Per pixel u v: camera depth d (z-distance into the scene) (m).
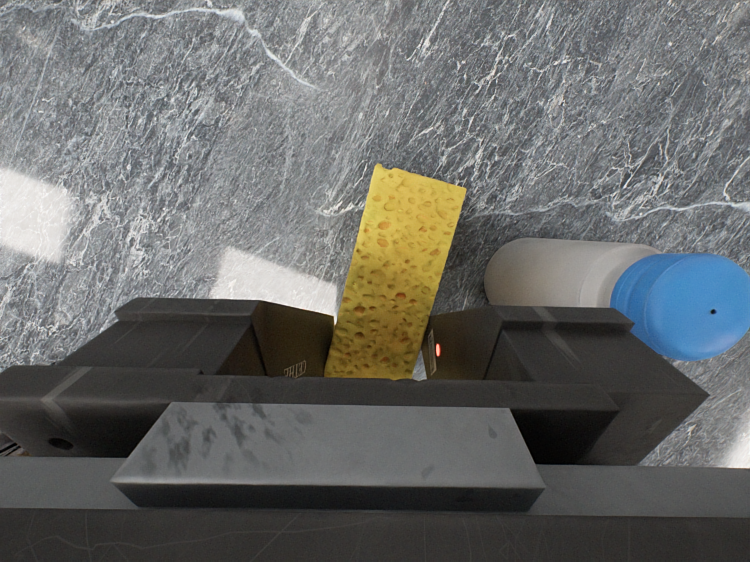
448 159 0.182
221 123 0.176
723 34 0.175
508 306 0.052
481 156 0.182
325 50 0.172
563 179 0.185
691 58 0.177
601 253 0.112
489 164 0.183
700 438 0.213
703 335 0.086
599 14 0.172
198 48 0.170
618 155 0.184
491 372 0.053
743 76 0.179
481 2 0.170
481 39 0.173
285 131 0.178
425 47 0.173
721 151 0.185
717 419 0.211
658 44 0.175
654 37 0.175
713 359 0.205
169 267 0.188
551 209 0.188
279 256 0.188
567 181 0.185
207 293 0.191
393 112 0.177
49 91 0.172
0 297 0.188
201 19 0.168
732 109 0.181
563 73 0.176
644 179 0.186
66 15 0.167
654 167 0.185
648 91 0.179
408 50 0.173
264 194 0.183
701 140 0.184
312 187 0.183
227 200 0.183
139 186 0.181
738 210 0.190
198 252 0.187
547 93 0.178
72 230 0.183
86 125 0.175
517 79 0.176
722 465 0.217
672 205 0.189
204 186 0.181
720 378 0.207
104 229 0.184
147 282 0.189
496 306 0.052
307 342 0.087
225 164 0.180
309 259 0.189
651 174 0.186
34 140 0.176
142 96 0.173
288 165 0.181
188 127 0.176
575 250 0.126
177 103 0.174
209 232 0.185
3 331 0.192
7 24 0.167
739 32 0.175
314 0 0.168
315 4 0.168
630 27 0.173
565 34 0.173
